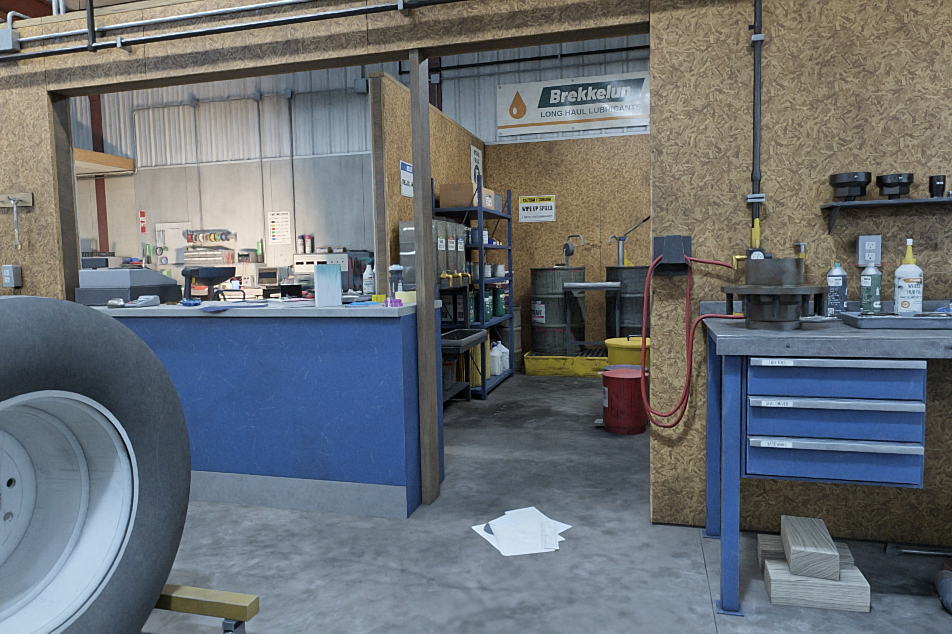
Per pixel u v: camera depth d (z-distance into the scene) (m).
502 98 6.959
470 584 2.260
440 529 2.734
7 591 1.623
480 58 7.015
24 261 3.524
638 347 4.708
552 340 6.420
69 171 3.525
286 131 7.698
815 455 1.932
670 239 2.510
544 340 6.462
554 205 6.911
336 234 7.615
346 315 2.819
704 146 2.567
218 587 2.276
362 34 2.906
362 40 2.908
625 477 3.340
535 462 3.623
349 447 2.902
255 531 2.754
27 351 1.441
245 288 7.358
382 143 4.461
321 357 2.902
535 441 4.048
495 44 2.823
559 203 6.899
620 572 2.324
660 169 2.618
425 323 2.949
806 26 2.438
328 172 7.577
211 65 3.121
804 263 2.418
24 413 1.620
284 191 7.749
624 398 4.133
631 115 6.614
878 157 2.411
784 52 2.465
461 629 1.982
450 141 5.873
